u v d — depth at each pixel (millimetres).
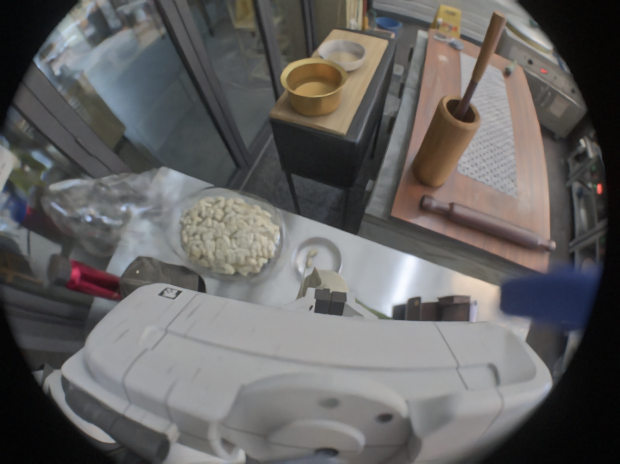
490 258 658
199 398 64
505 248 593
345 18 1546
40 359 1312
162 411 62
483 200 653
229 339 97
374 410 61
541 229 593
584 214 1208
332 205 1598
